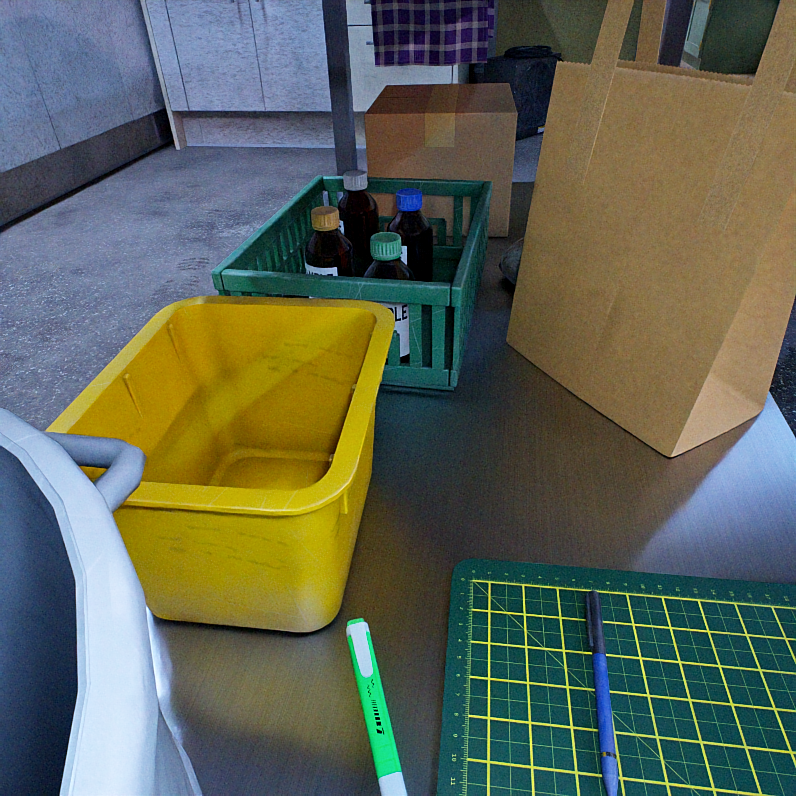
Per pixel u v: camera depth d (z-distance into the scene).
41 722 0.249
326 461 0.566
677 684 0.384
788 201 0.475
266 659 0.409
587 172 0.580
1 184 1.792
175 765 0.142
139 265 1.522
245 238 1.655
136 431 0.434
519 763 0.349
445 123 0.924
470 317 0.745
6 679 0.232
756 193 0.456
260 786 0.345
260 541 0.348
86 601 0.101
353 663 0.393
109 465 0.200
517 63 2.272
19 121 1.761
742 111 0.456
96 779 0.078
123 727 0.084
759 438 0.581
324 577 0.381
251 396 0.545
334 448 0.565
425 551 0.480
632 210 0.549
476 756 0.352
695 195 0.497
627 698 0.377
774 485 0.529
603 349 0.603
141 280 1.447
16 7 1.719
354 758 0.356
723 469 0.547
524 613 0.429
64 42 1.910
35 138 1.824
